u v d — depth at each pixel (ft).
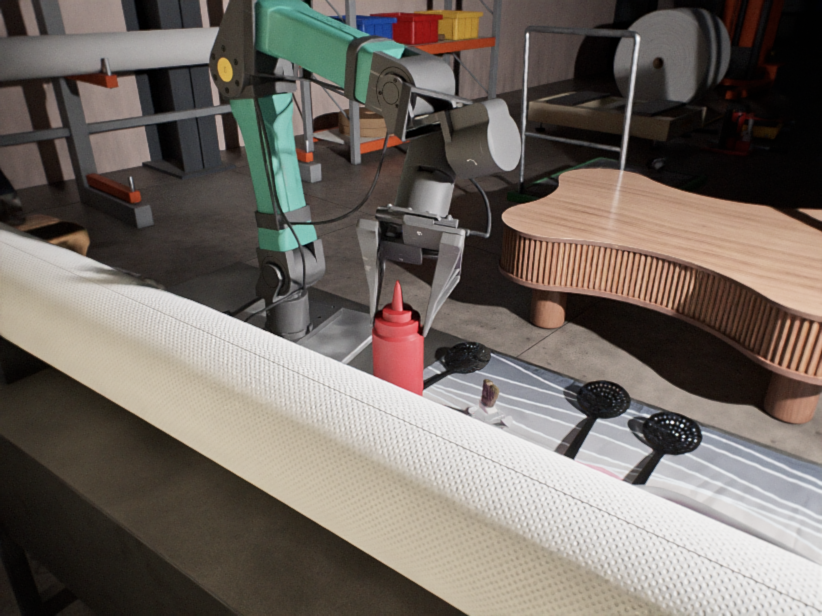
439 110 2.321
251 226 10.461
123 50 9.691
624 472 2.403
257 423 1.921
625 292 6.584
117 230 10.258
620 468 2.422
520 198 10.131
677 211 7.269
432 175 2.202
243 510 2.231
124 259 9.235
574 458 2.429
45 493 2.543
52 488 2.472
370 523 1.699
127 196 10.303
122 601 2.465
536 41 22.599
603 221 6.980
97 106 12.678
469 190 12.241
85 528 2.416
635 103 16.606
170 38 10.188
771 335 5.448
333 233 10.199
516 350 7.050
